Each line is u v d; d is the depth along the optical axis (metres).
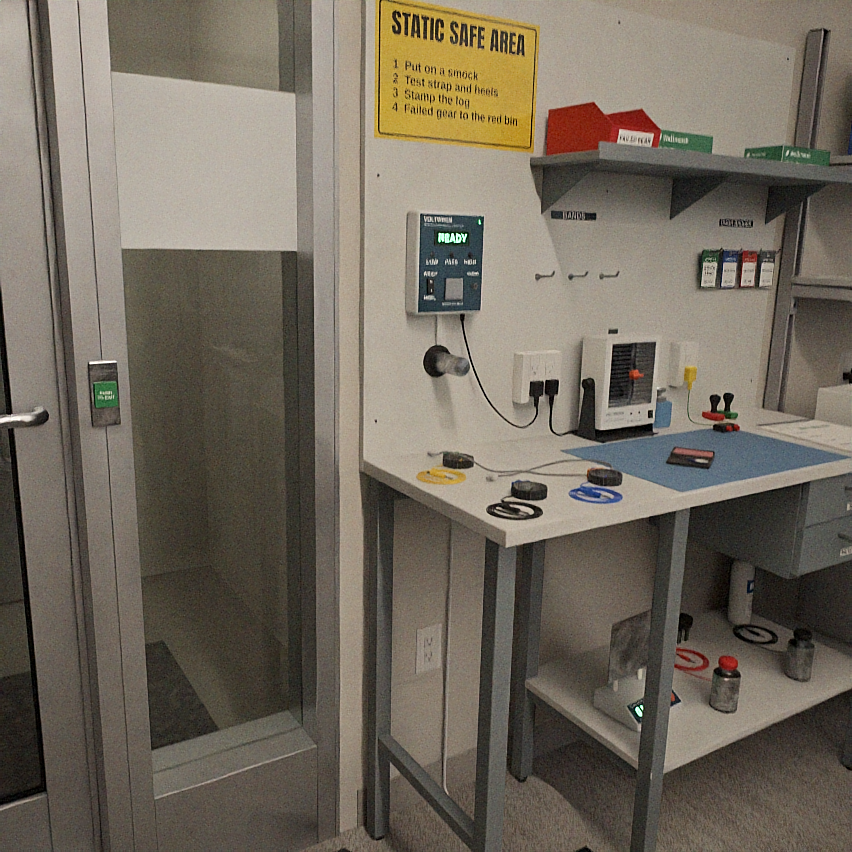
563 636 2.206
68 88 1.319
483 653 1.433
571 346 1.981
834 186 2.429
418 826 1.966
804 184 2.148
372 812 1.898
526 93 1.765
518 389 1.891
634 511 1.475
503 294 1.842
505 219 1.803
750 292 2.291
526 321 1.892
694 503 1.561
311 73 1.526
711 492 1.581
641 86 1.931
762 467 1.733
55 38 1.295
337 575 1.777
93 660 1.564
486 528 1.369
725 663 1.920
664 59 1.952
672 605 1.637
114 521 1.499
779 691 2.034
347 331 1.679
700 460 1.753
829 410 2.280
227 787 1.740
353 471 1.755
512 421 1.931
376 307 1.679
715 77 2.052
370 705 1.849
